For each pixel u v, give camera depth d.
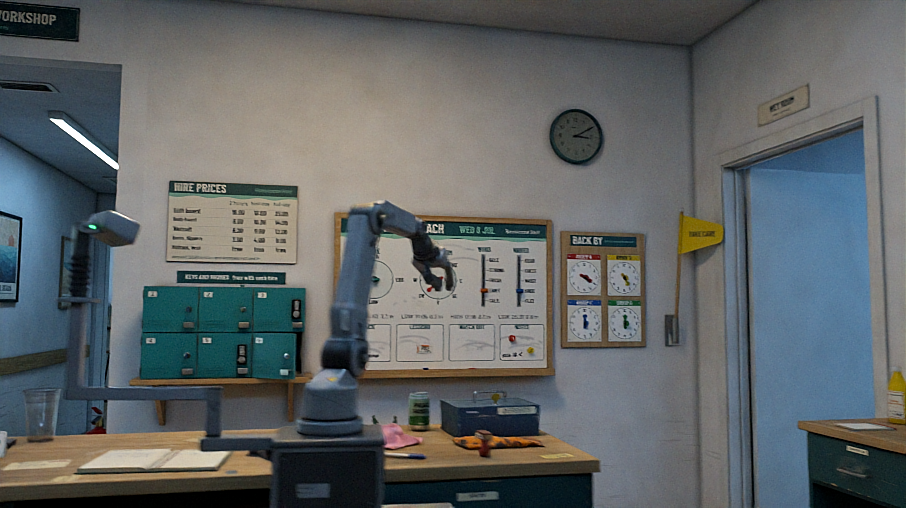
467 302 3.686
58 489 1.481
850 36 2.905
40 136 4.843
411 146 3.703
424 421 2.140
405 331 3.603
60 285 6.089
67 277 6.268
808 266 3.797
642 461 3.858
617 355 3.872
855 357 3.832
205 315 3.176
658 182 4.005
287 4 3.573
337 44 3.656
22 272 5.286
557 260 3.835
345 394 1.289
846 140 4.308
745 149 3.560
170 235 3.394
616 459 3.825
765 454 3.644
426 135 3.725
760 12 3.487
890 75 2.702
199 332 3.177
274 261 3.492
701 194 3.971
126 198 3.375
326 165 3.597
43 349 5.752
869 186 2.773
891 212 2.683
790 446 3.686
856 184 3.918
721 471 3.702
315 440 1.228
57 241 6.023
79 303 1.259
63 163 5.732
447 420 2.108
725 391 3.685
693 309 3.994
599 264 3.864
